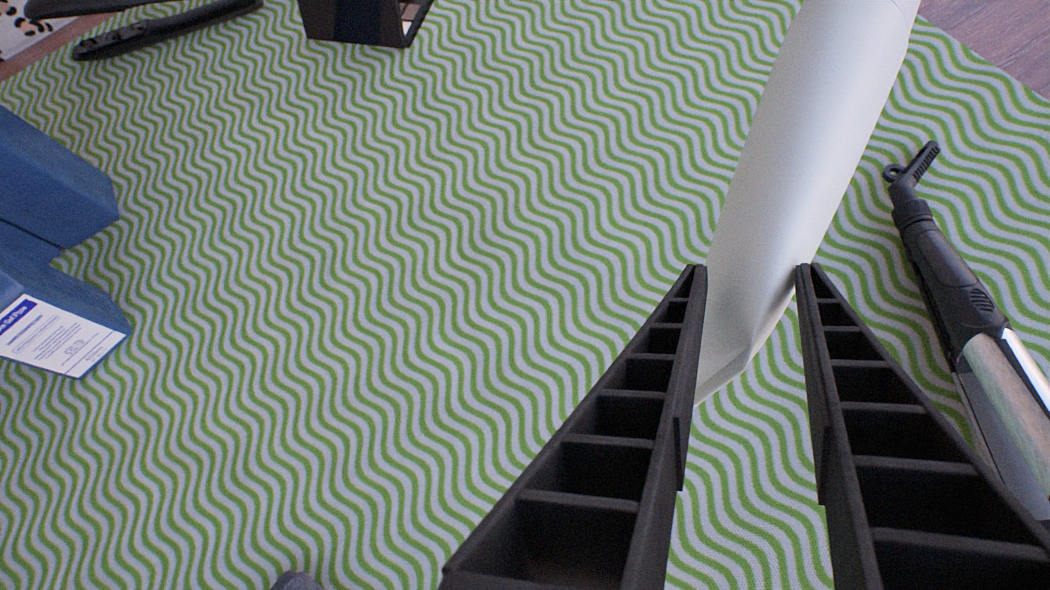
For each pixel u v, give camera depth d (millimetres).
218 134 673
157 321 587
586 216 525
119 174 683
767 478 413
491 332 502
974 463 77
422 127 608
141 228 642
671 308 136
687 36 578
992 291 428
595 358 474
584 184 539
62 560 509
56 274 552
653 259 496
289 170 627
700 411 440
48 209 605
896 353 426
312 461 493
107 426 552
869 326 437
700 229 497
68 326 532
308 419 509
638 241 505
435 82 629
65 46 804
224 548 481
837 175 165
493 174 565
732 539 403
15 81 796
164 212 644
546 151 562
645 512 76
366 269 556
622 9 611
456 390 489
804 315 122
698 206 505
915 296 438
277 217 605
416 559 444
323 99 657
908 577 69
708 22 579
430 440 478
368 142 617
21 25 804
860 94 177
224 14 730
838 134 168
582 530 81
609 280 497
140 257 626
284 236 593
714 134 529
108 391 567
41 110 761
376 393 504
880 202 471
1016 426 333
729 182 507
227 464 510
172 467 520
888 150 487
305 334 543
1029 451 325
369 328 530
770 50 551
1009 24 508
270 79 689
